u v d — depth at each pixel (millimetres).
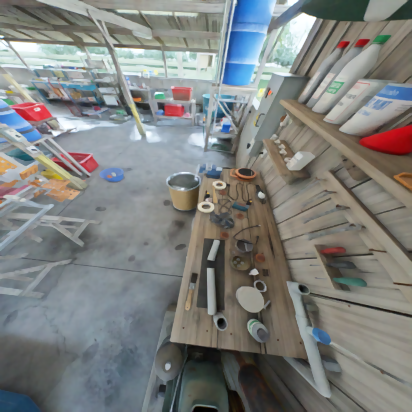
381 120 380
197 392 516
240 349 549
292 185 877
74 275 1374
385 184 274
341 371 453
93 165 2577
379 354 375
